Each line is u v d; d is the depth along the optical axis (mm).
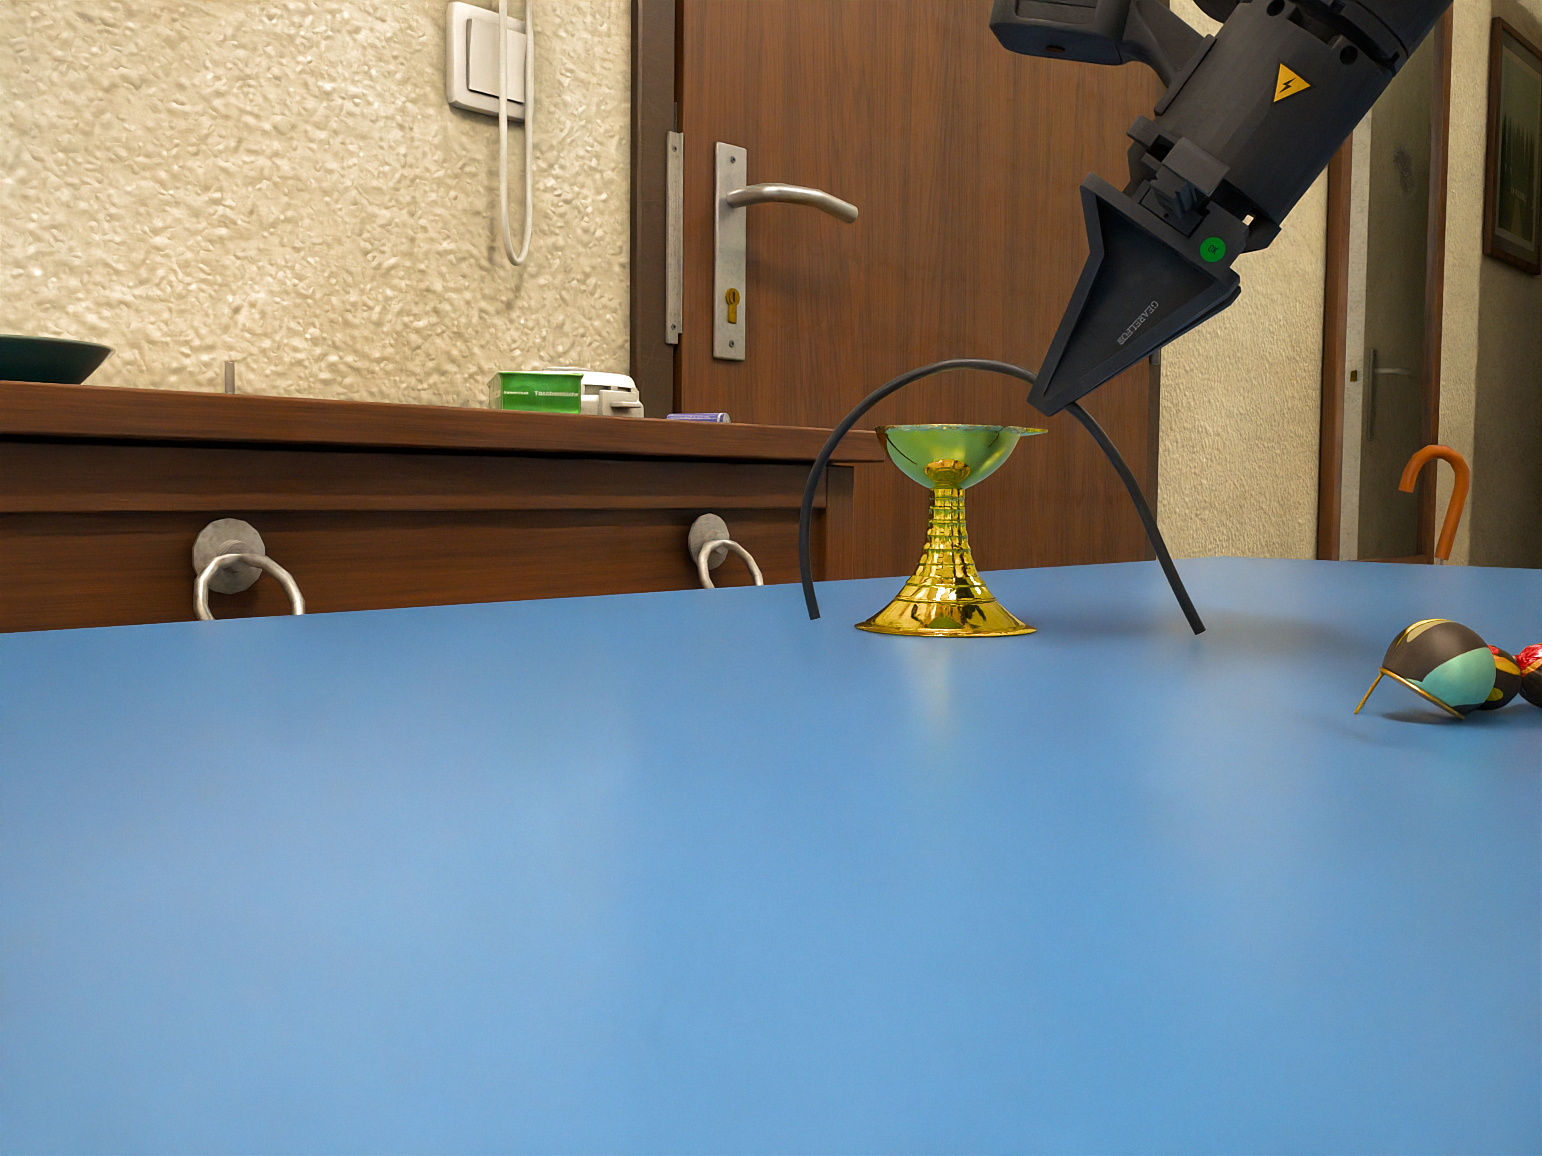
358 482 725
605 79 1252
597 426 820
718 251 1331
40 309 914
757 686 381
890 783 256
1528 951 165
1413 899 186
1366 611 643
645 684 382
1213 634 532
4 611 610
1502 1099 125
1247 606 665
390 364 1106
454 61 1126
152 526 655
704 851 207
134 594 650
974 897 185
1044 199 1753
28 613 617
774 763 274
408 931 169
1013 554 1737
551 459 816
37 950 161
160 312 972
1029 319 1740
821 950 163
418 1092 124
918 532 1592
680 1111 121
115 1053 132
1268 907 182
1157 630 545
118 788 246
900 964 159
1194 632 515
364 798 240
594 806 236
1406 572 970
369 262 1088
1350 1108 123
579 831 218
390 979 152
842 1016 143
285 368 1041
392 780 255
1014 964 159
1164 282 497
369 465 729
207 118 990
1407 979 155
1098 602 681
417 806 234
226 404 656
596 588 854
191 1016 141
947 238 1607
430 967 156
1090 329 511
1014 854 207
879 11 1500
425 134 1120
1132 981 154
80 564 632
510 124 1179
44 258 915
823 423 1463
